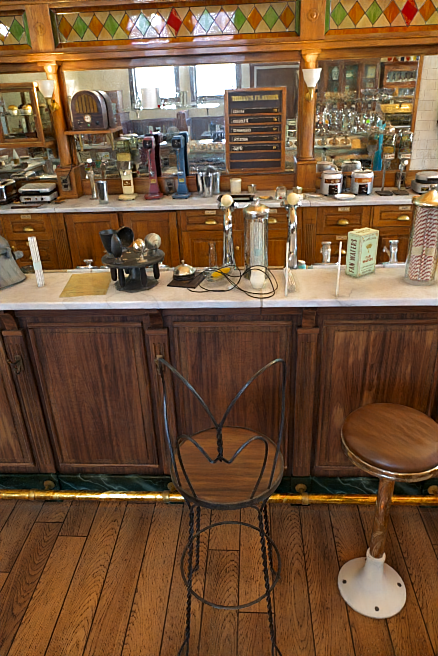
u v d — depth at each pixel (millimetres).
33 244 1878
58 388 2101
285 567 2007
